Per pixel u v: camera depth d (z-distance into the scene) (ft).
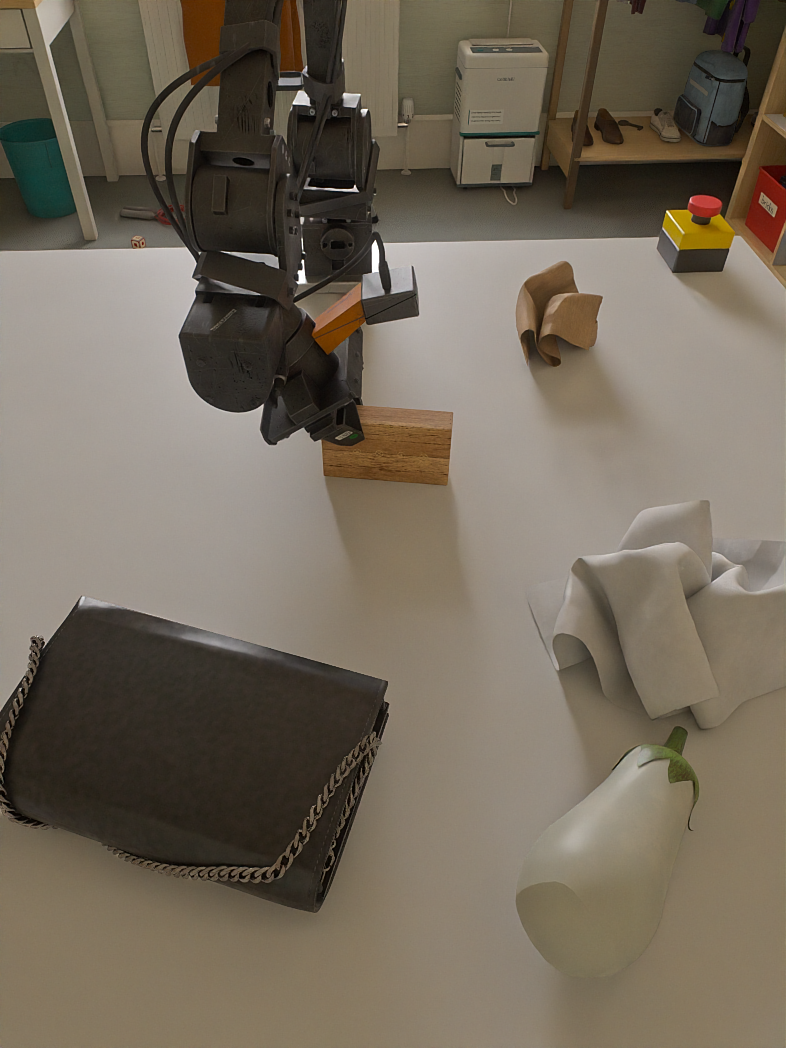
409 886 1.571
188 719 1.601
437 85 10.012
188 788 1.514
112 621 1.762
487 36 9.675
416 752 1.776
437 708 1.857
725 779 1.742
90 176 10.318
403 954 1.484
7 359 2.841
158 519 2.283
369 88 9.696
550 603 2.059
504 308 3.142
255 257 1.975
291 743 1.566
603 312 3.132
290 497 2.356
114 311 3.082
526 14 9.548
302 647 1.974
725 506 2.356
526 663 1.950
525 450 2.526
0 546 2.199
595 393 2.748
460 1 9.386
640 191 10.242
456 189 10.200
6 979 1.445
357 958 1.478
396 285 1.985
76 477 2.404
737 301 3.208
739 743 1.804
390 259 3.416
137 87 9.703
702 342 2.988
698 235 3.251
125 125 9.949
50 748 1.568
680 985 1.454
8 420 2.594
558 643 1.850
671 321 3.091
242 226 1.782
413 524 2.284
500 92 9.332
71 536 2.230
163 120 9.729
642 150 9.548
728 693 1.799
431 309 3.128
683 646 1.658
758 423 2.642
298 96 2.792
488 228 9.419
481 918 1.531
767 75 10.307
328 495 2.364
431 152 10.520
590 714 1.852
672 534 2.013
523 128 9.647
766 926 1.528
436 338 2.980
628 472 2.458
